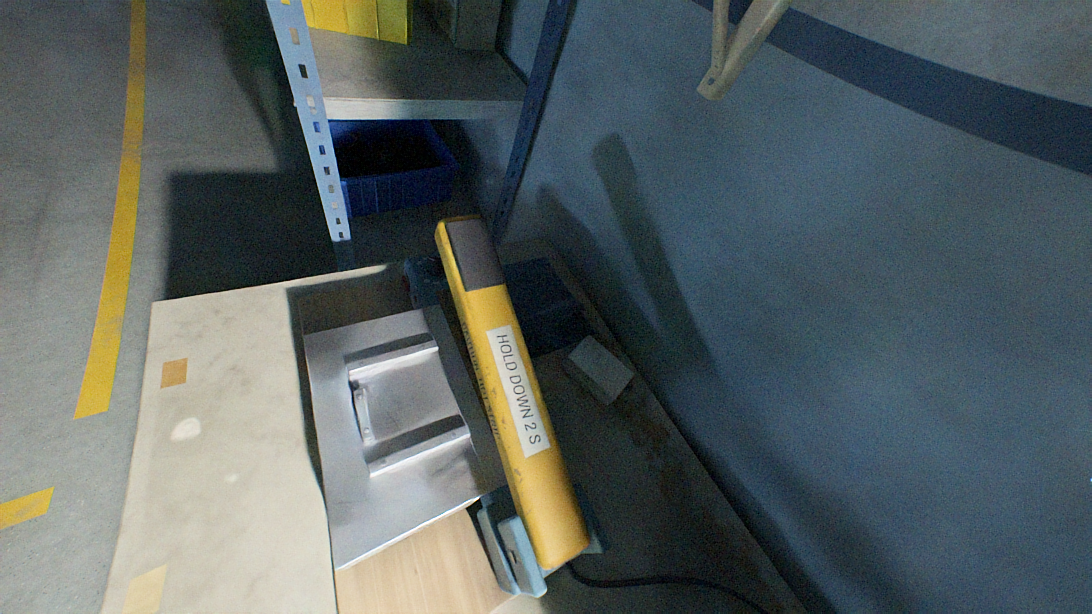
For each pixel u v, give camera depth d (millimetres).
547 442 347
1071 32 265
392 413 415
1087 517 302
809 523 453
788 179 388
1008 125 284
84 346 1168
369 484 369
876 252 344
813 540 455
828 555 446
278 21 467
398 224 984
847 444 398
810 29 356
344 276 615
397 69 658
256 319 536
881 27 321
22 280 1257
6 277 1255
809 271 389
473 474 394
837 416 399
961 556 356
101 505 961
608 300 682
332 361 438
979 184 296
